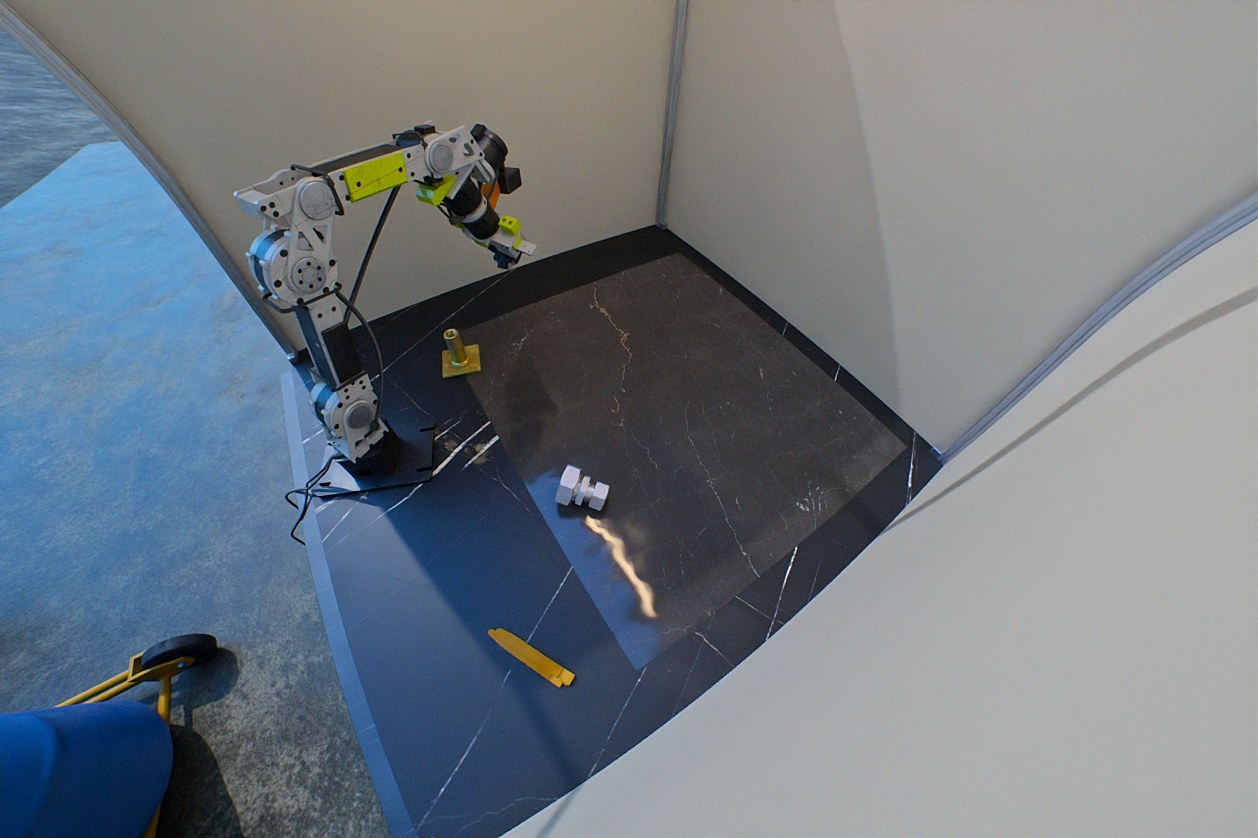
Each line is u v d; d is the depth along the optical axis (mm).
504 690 502
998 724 88
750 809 144
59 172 3279
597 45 749
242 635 1088
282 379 801
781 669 339
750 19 664
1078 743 68
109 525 1248
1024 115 419
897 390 786
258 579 1199
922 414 756
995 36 406
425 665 512
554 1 646
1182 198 348
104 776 700
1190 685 64
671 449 736
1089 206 405
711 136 895
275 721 963
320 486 659
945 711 112
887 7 482
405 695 487
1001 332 566
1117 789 59
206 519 1301
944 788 84
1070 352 475
